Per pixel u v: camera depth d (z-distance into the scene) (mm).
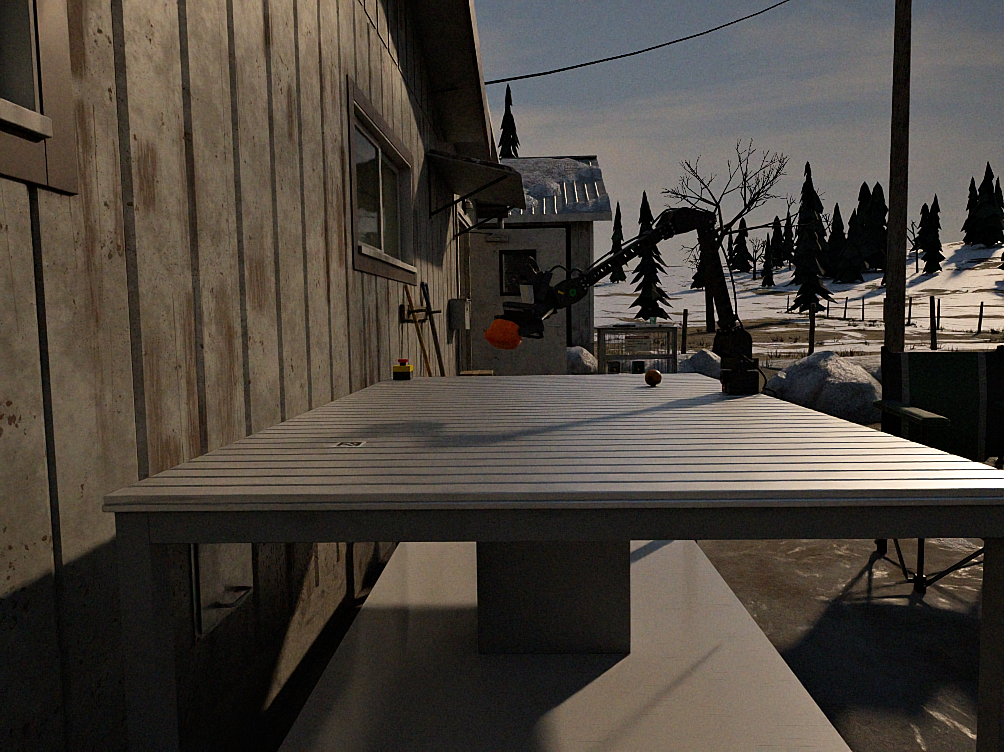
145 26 1303
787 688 1562
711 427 1398
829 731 1398
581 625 1731
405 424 1503
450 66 4500
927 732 1774
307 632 2153
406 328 3747
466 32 4209
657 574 2269
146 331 1294
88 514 1125
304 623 2127
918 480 926
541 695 1549
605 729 1417
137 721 940
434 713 1484
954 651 2197
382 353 3181
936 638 2286
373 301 3026
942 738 1748
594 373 9383
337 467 1071
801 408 1663
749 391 1987
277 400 1924
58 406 1058
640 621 1919
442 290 5097
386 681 1620
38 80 1020
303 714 1488
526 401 1899
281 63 1984
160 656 943
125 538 920
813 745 1353
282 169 1982
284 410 1979
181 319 1419
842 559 3040
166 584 961
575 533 904
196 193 1487
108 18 1192
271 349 1886
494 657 1727
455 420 1552
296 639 2058
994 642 918
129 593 926
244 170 1729
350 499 902
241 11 1723
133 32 1264
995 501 877
